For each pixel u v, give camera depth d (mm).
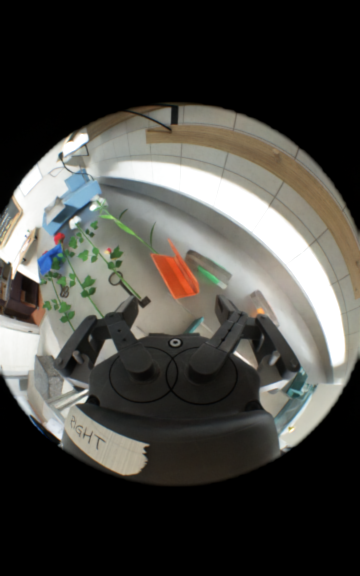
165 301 282
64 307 241
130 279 334
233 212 294
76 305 307
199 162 202
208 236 384
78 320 294
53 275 305
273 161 70
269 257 303
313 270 189
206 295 326
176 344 62
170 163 249
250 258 367
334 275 116
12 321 447
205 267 349
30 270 603
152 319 270
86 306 307
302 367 240
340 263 80
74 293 317
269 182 135
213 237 384
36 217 367
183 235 381
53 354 968
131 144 189
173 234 382
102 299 315
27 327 766
